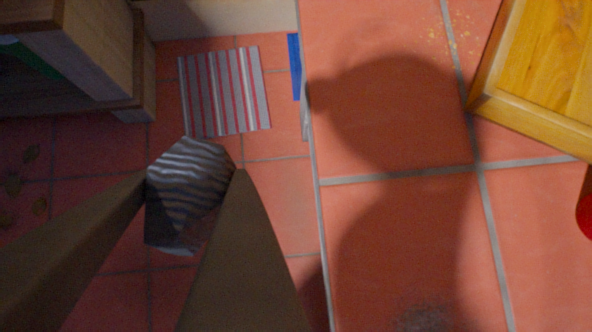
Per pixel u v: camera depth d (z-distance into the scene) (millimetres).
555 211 380
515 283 363
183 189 140
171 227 136
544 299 360
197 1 1120
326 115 399
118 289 1109
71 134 1215
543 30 413
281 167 1203
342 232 372
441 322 354
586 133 343
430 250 369
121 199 128
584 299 361
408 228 374
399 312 355
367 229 373
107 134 1217
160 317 1093
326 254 370
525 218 378
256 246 98
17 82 1051
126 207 130
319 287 1121
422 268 365
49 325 87
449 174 387
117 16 984
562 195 384
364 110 401
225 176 150
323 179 383
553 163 392
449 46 421
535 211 380
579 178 389
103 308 1095
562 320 356
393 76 411
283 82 1270
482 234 374
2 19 647
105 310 1094
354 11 429
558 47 408
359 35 422
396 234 372
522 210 380
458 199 381
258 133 1227
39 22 653
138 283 1114
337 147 391
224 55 1281
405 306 357
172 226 136
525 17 417
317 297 1114
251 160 1206
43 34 720
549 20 416
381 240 370
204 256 94
